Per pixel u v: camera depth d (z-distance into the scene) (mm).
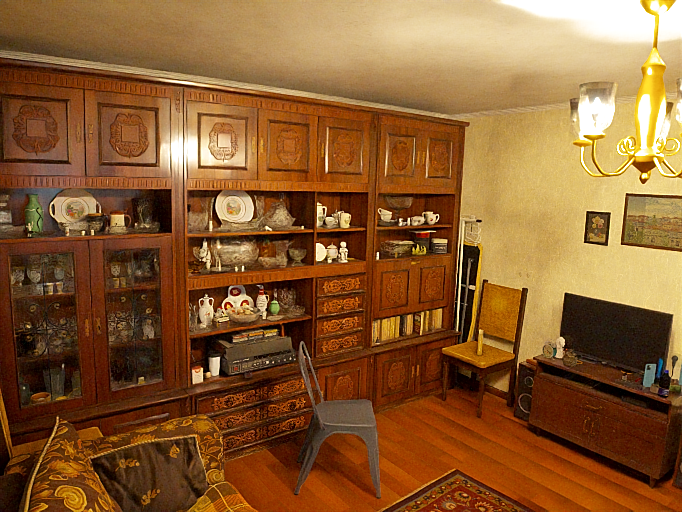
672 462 2999
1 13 1923
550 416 3477
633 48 2181
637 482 3030
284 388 3364
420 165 3940
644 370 3104
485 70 2762
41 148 2388
